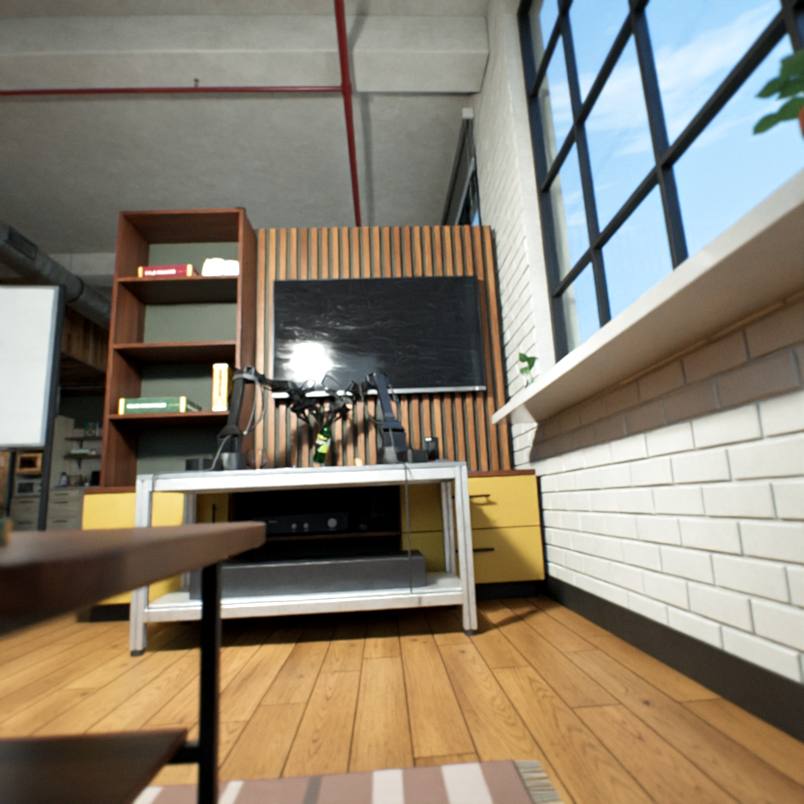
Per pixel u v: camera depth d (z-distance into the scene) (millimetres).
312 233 2980
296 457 2730
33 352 3071
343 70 3019
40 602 260
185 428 2755
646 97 1517
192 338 2851
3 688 1387
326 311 2814
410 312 2839
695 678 1204
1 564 251
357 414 2820
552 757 897
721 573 1122
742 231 702
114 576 304
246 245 2712
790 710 914
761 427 996
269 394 2787
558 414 2130
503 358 3043
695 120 1292
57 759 602
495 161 3047
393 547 2696
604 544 1723
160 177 4475
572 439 1989
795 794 742
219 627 703
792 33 975
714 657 1131
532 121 2598
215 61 3021
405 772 860
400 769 871
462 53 3054
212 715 670
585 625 1784
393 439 2060
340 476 1802
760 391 986
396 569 1835
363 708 1157
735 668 1062
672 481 1309
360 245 3012
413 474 1819
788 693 919
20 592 254
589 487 1833
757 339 988
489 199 3240
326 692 1267
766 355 978
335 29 3024
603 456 1709
